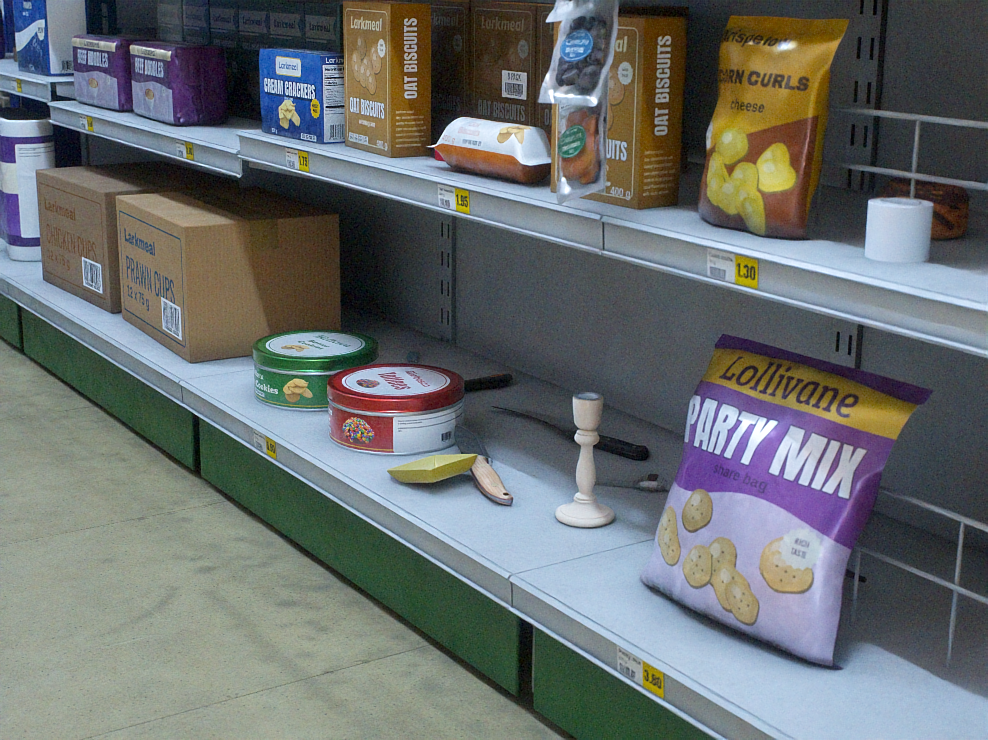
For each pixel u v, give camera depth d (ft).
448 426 6.705
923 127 5.587
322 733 5.376
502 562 5.460
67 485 7.856
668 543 5.060
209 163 7.995
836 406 4.720
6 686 5.694
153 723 5.433
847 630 4.935
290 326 8.314
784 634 4.691
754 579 4.727
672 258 4.951
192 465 7.971
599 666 4.971
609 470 6.457
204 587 6.606
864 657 4.745
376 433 6.596
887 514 6.000
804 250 4.620
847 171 5.897
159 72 8.706
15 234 10.651
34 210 10.603
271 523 7.212
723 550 4.823
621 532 5.759
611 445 6.665
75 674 5.795
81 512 7.478
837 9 5.857
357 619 6.305
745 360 5.057
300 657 5.957
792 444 4.751
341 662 5.919
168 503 7.614
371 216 9.179
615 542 5.659
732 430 4.926
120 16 12.196
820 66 4.690
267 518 7.243
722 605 4.831
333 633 6.172
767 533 4.720
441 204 6.100
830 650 4.646
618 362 7.326
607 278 7.307
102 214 9.041
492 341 8.240
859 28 5.748
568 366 7.678
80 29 10.468
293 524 7.002
